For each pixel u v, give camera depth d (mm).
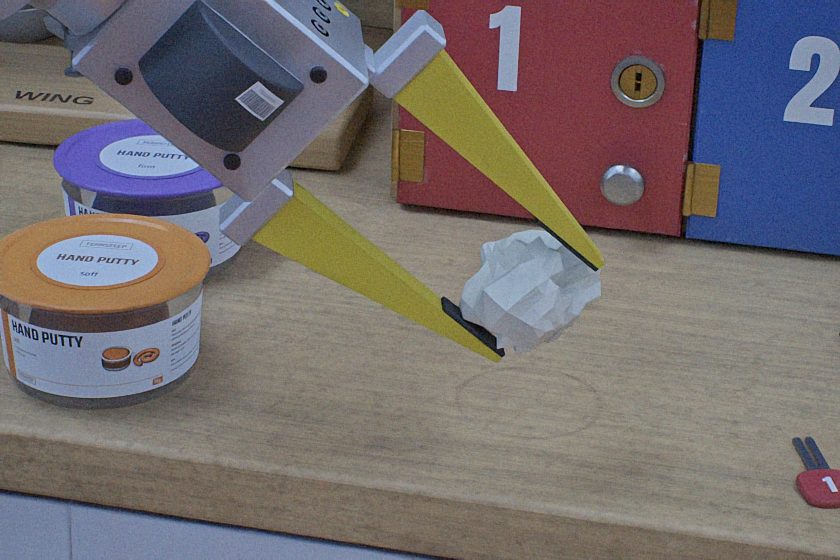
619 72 993
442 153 1035
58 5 691
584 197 1028
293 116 708
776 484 824
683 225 1039
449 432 854
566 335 935
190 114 682
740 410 877
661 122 1001
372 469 825
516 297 764
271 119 698
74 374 852
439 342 926
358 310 952
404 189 1049
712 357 920
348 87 705
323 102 706
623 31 986
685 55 984
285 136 711
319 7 726
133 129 1011
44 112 1106
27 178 1079
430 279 984
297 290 969
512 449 843
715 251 1022
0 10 681
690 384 897
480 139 744
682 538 795
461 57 1011
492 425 860
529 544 812
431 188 1045
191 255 883
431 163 1039
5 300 893
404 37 726
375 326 938
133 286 855
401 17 1011
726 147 999
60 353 848
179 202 978
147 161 974
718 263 1009
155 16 687
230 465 829
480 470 827
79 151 984
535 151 1023
